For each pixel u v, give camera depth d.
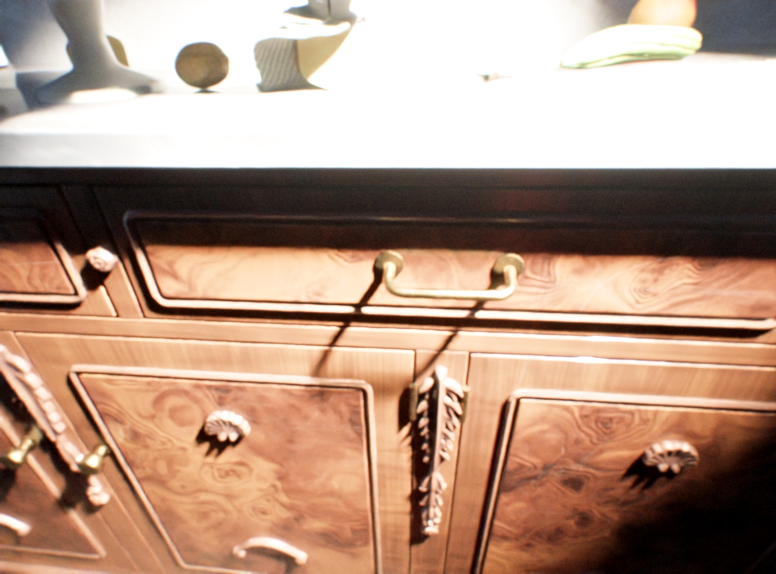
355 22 0.370
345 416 0.485
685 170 0.305
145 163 0.314
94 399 0.517
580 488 0.511
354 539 0.636
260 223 0.362
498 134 0.277
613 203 0.323
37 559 0.818
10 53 0.792
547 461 0.490
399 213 0.343
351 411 0.479
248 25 0.725
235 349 0.451
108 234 0.390
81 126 0.312
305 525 0.629
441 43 0.709
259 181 0.344
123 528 0.705
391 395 0.464
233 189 0.351
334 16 0.363
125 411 0.524
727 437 0.439
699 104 0.305
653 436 0.450
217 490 0.601
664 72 0.436
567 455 0.481
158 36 0.749
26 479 0.642
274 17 0.715
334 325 0.423
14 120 0.340
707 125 0.262
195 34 0.741
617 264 0.346
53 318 0.455
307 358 0.447
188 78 0.422
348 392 0.463
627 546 0.568
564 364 0.414
